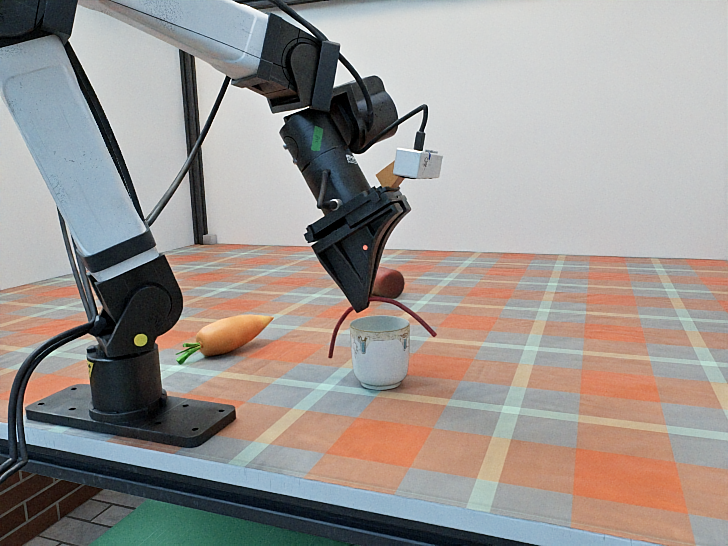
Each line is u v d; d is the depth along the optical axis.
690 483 0.437
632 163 1.315
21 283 1.216
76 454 0.558
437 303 0.980
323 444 0.511
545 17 1.323
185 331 0.859
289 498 0.479
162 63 1.577
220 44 0.543
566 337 0.784
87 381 0.673
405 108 1.472
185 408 0.567
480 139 1.422
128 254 0.519
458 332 0.819
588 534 0.386
